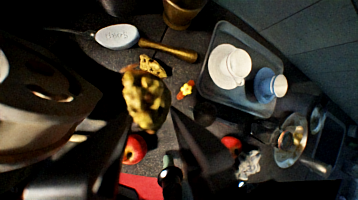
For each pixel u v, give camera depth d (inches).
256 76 12.63
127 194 13.72
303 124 17.45
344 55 10.65
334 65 12.70
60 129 4.51
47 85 4.46
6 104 2.60
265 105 14.41
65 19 7.56
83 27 8.00
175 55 9.70
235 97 12.70
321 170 15.15
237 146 10.52
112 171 2.43
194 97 11.22
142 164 9.99
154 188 15.19
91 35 8.20
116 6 7.37
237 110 12.96
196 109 10.94
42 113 3.27
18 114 2.79
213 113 11.08
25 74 3.94
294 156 17.25
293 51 13.83
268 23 11.44
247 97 13.28
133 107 2.69
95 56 8.42
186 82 10.89
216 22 11.56
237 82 11.76
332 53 11.18
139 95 2.78
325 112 21.15
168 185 6.44
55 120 3.69
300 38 11.37
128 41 8.19
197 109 11.38
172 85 10.51
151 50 9.77
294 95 16.67
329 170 15.53
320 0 7.23
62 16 7.47
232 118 12.80
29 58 4.88
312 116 19.07
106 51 8.66
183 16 7.66
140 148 7.96
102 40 7.55
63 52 7.67
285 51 14.55
